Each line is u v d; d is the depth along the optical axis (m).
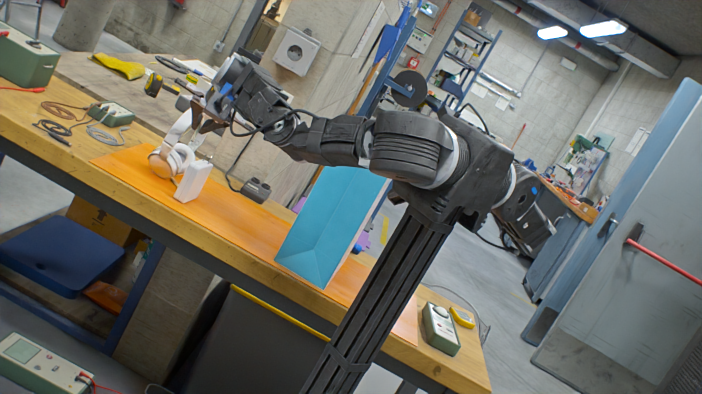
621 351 4.451
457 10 6.993
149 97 2.137
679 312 4.358
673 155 4.236
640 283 4.374
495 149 1.097
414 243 1.165
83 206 2.577
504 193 1.195
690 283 4.323
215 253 1.396
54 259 2.204
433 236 1.158
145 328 1.931
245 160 1.820
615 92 9.589
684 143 4.216
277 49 1.706
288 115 1.112
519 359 4.511
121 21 7.275
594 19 7.818
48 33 5.881
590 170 7.730
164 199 1.413
